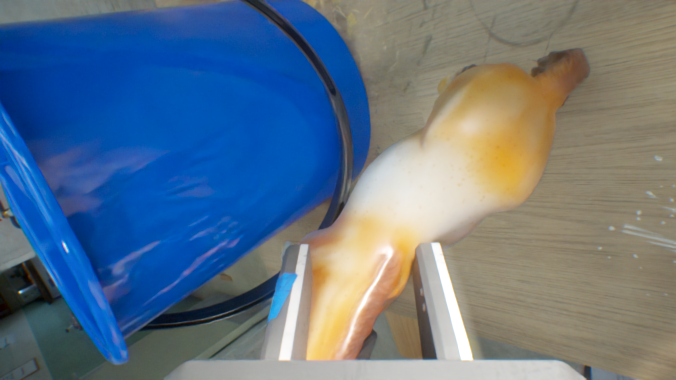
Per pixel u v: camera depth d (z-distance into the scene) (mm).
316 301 168
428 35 326
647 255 281
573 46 261
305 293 153
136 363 2558
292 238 612
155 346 2702
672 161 249
